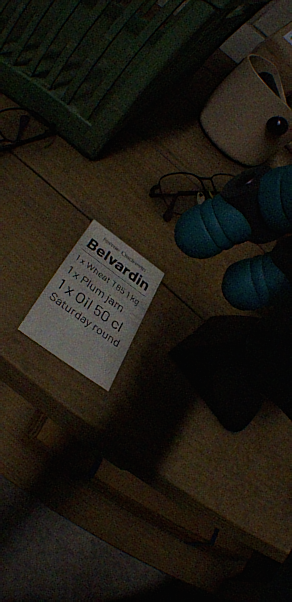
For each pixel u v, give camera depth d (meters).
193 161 0.461
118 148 0.400
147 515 0.883
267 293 0.109
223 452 0.331
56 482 0.858
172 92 0.504
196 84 0.551
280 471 0.358
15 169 0.323
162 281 0.365
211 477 0.316
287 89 0.567
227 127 0.468
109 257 0.342
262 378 0.281
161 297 0.357
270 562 1.054
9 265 0.290
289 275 0.104
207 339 0.326
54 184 0.339
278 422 0.379
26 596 0.881
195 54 0.396
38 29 0.404
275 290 0.107
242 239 0.106
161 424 0.310
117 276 0.339
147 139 0.432
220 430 0.338
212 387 0.329
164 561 0.910
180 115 0.489
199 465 0.314
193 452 0.316
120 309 0.328
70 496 0.862
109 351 0.309
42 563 0.951
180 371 0.338
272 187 0.092
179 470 0.303
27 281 0.294
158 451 0.300
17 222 0.306
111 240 0.349
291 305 0.303
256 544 0.333
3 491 0.982
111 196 0.370
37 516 1.002
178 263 0.383
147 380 0.318
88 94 0.398
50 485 0.848
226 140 0.480
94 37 0.455
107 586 1.012
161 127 0.455
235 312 0.401
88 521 0.859
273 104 0.421
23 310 0.284
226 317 0.357
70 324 0.299
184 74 0.472
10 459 0.824
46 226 0.320
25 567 0.921
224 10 0.265
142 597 1.047
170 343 0.344
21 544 0.945
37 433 0.793
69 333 0.296
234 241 0.106
